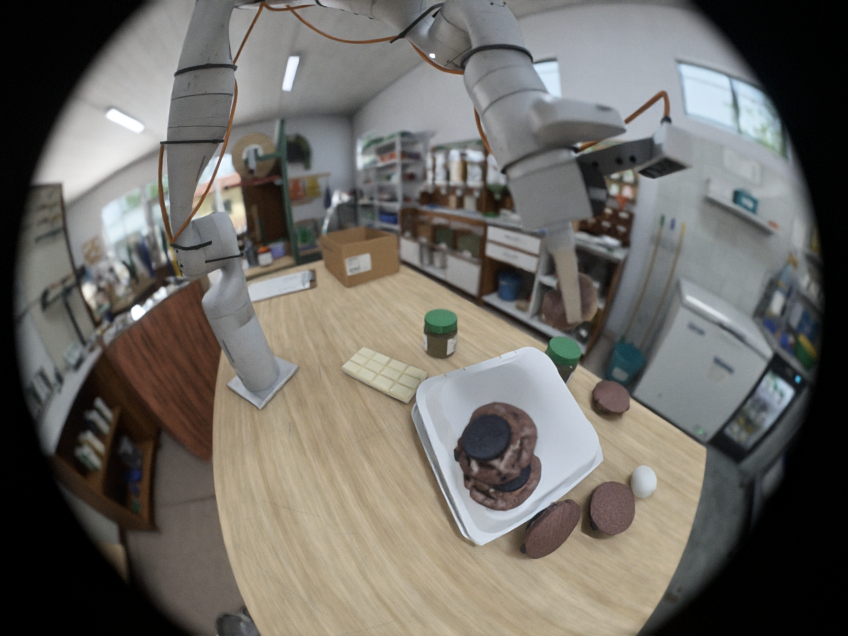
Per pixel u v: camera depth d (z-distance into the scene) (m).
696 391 0.636
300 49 1.500
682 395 0.732
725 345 0.463
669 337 0.830
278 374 0.404
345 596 0.098
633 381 1.239
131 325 0.453
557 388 0.262
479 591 0.106
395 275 0.876
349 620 0.067
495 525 0.152
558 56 1.054
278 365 0.428
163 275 2.216
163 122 1.417
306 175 4.936
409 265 3.421
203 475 0.671
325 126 4.598
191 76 0.076
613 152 0.106
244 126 3.414
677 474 0.136
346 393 0.389
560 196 0.133
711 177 0.470
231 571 0.270
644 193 1.104
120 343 0.382
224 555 0.330
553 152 0.124
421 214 3.179
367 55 2.029
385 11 0.098
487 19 0.084
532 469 0.170
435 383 0.291
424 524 0.195
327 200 5.458
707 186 0.561
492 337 0.530
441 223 2.643
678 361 0.774
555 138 0.107
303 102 3.330
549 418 0.232
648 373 0.975
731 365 0.410
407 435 0.317
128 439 0.426
